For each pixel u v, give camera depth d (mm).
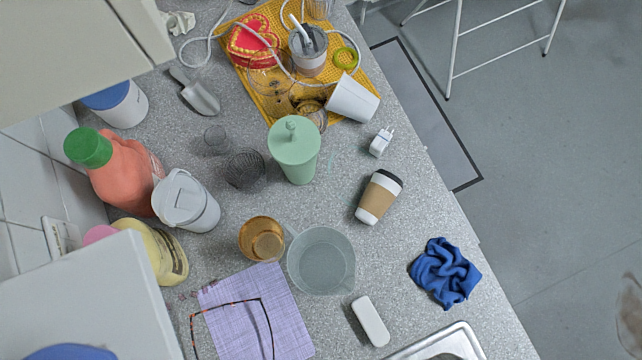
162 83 933
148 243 660
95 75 304
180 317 798
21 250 542
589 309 1678
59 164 742
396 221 851
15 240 539
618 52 2004
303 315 800
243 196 863
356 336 791
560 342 1643
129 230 333
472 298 811
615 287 1702
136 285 321
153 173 792
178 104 919
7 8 227
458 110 1913
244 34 899
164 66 944
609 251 1742
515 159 1851
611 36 2028
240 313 799
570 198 1804
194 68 943
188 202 707
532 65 1980
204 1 993
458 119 1901
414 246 838
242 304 804
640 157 1858
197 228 780
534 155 1857
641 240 1756
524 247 1745
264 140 897
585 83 1956
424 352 781
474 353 781
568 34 2029
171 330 326
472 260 831
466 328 792
